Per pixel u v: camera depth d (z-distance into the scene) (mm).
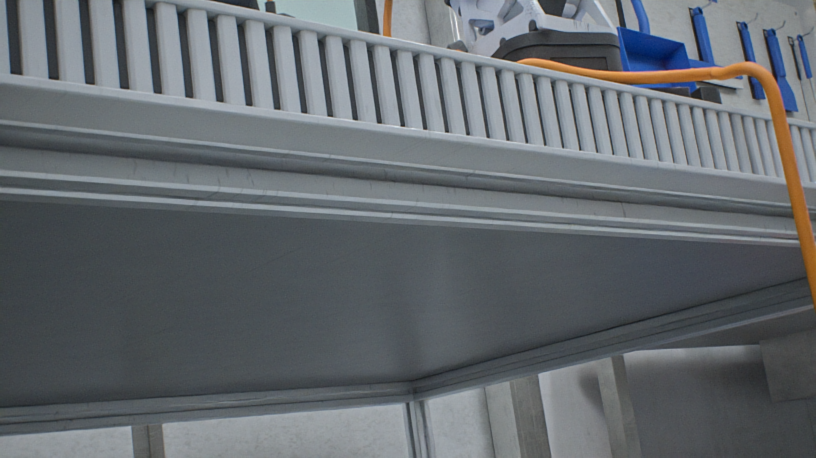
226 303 832
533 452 1895
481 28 788
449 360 1443
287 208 478
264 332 994
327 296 864
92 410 1309
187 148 438
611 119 549
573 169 540
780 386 2205
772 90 590
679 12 2569
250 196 449
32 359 954
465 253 778
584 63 730
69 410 1290
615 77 664
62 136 404
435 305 984
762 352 2239
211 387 1352
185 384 1285
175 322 879
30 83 349
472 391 1932
